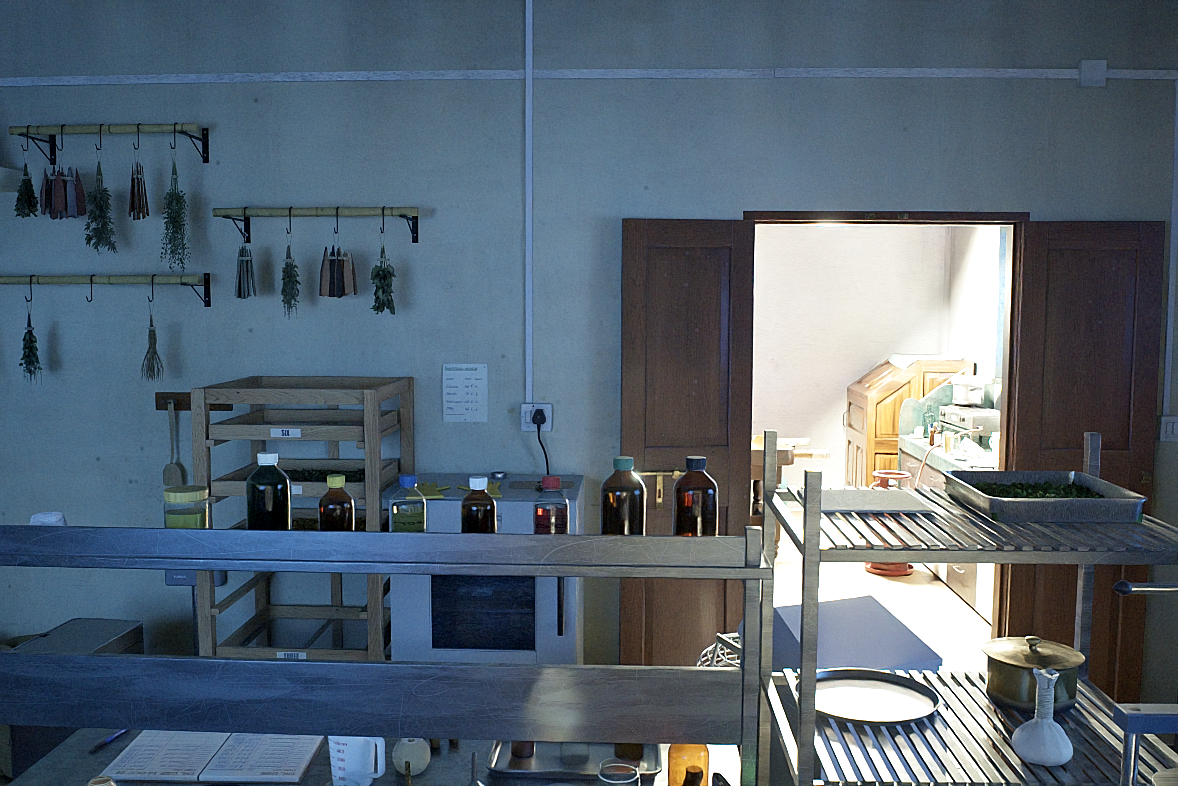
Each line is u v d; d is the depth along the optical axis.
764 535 2.220
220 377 4.005
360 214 3.718
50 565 1.758
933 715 2.006
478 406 3.965
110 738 2.217
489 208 3.908
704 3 3.811
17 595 4.115
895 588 6.552
